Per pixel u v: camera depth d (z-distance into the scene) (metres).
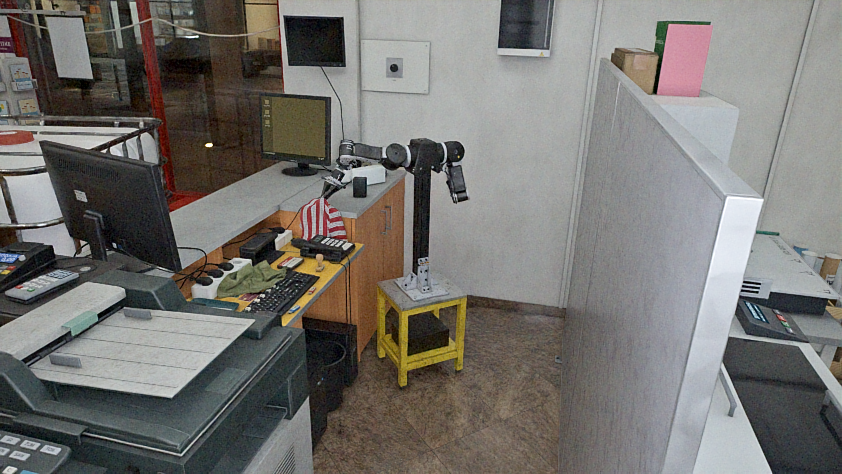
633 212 0.988
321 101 3.034
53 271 1.633
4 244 2.188
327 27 3.059
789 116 2.834
